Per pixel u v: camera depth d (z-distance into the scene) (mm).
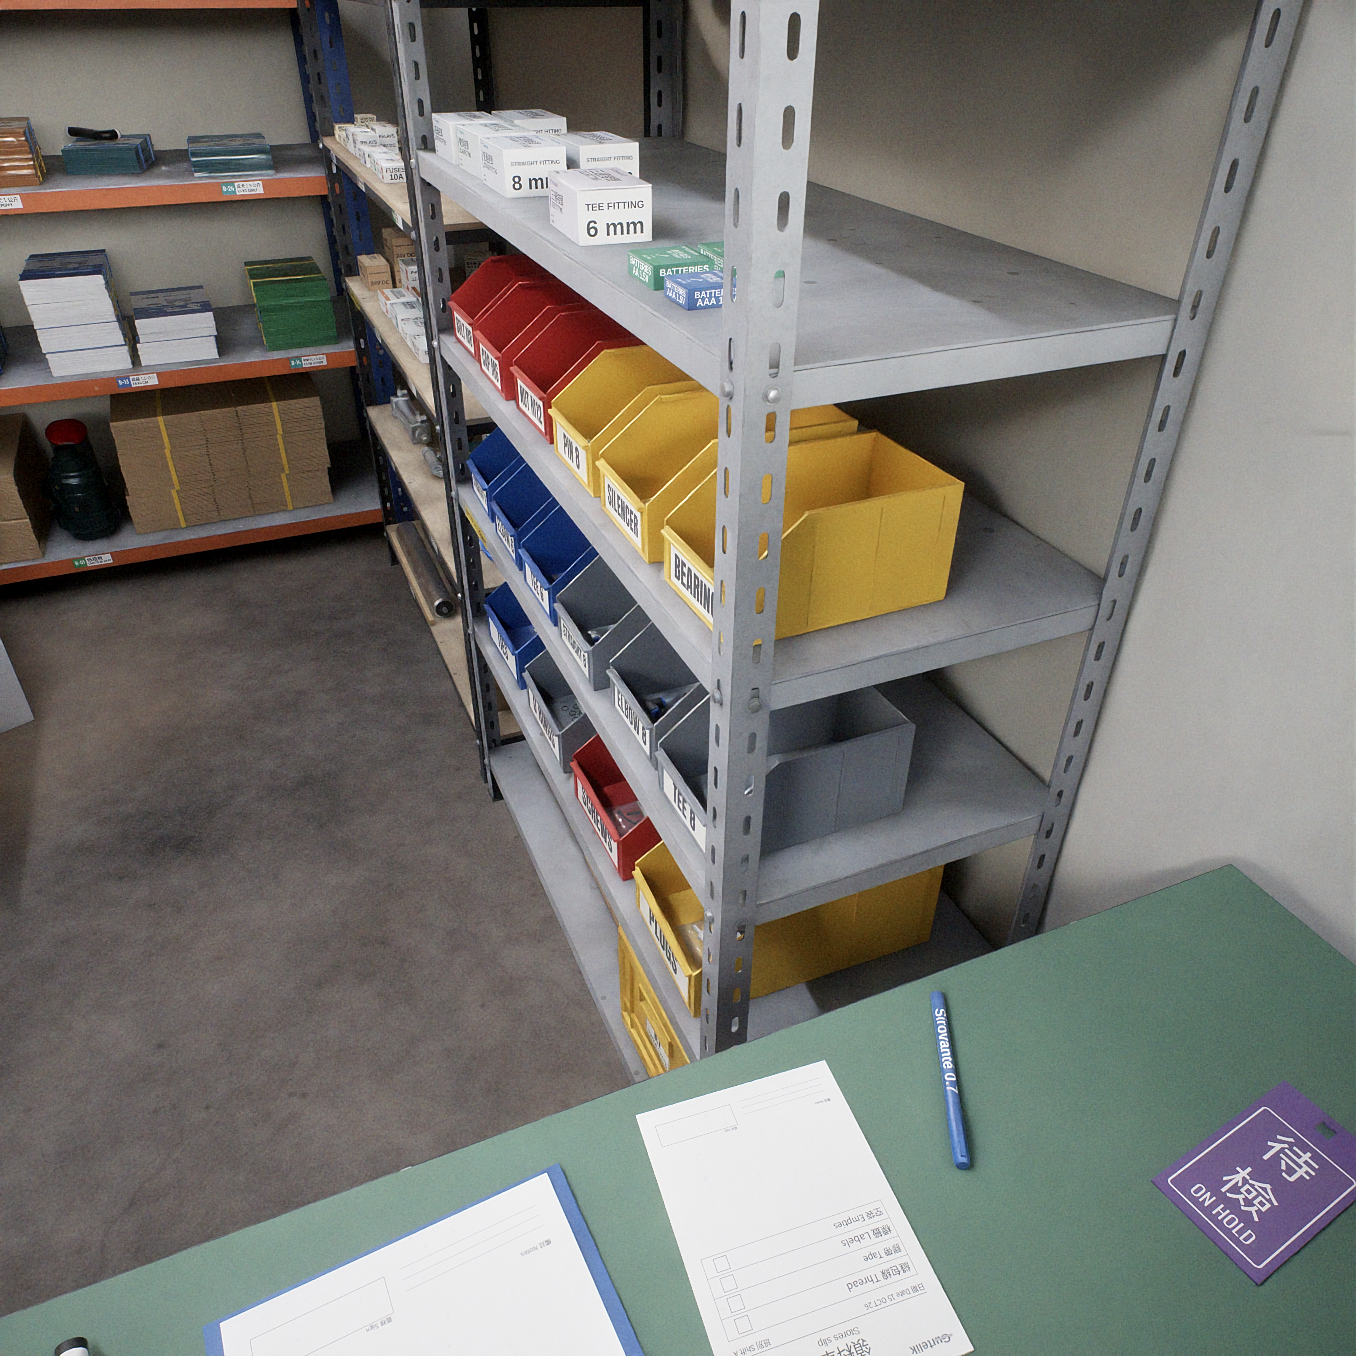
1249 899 931
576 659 1445
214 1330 630
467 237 1788
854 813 1171
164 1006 1897
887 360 799
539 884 2154
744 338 740
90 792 2384
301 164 2904
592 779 1676
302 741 2545
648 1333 632
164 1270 661
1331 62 778
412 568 3024
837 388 794
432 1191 705
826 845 1158
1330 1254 674
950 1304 645
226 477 3162
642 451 1198
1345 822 905
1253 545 929
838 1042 804
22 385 2754
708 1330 632
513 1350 620
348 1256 669
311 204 3355
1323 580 875
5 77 2899
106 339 2832
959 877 1496
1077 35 985
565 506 1283
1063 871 1276
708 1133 739
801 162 687
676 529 1049
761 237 703
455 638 2712
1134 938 892
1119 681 1118
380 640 2926
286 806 2348
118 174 2749
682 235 1137
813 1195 702
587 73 2127
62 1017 1876
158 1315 639
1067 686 1196
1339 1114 756
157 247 3250
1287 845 966
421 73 1605
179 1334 630
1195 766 1047
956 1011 829
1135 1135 742
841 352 796
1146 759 1107
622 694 1289
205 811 2333
